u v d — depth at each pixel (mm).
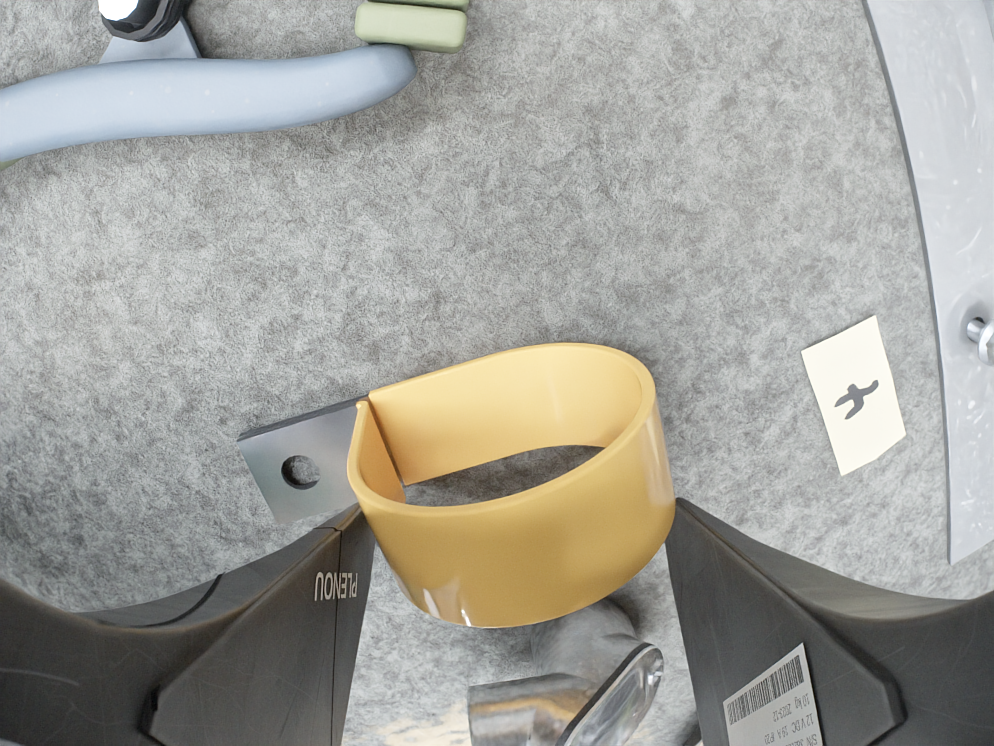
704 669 117
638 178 149
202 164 139
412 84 137
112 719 51
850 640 65
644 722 223
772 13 135
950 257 159
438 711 211
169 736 59
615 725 163
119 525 174
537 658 187
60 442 162
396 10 110
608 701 161
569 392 160
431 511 110
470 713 160
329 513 177
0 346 150
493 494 179
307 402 164
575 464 177
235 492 172
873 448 184
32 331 150
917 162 148
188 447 166
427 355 162
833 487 188
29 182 135
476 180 146
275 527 178
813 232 157
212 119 115
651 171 148
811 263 160
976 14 132
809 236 157
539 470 177
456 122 141
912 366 175
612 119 143
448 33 112
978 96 141
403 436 167
